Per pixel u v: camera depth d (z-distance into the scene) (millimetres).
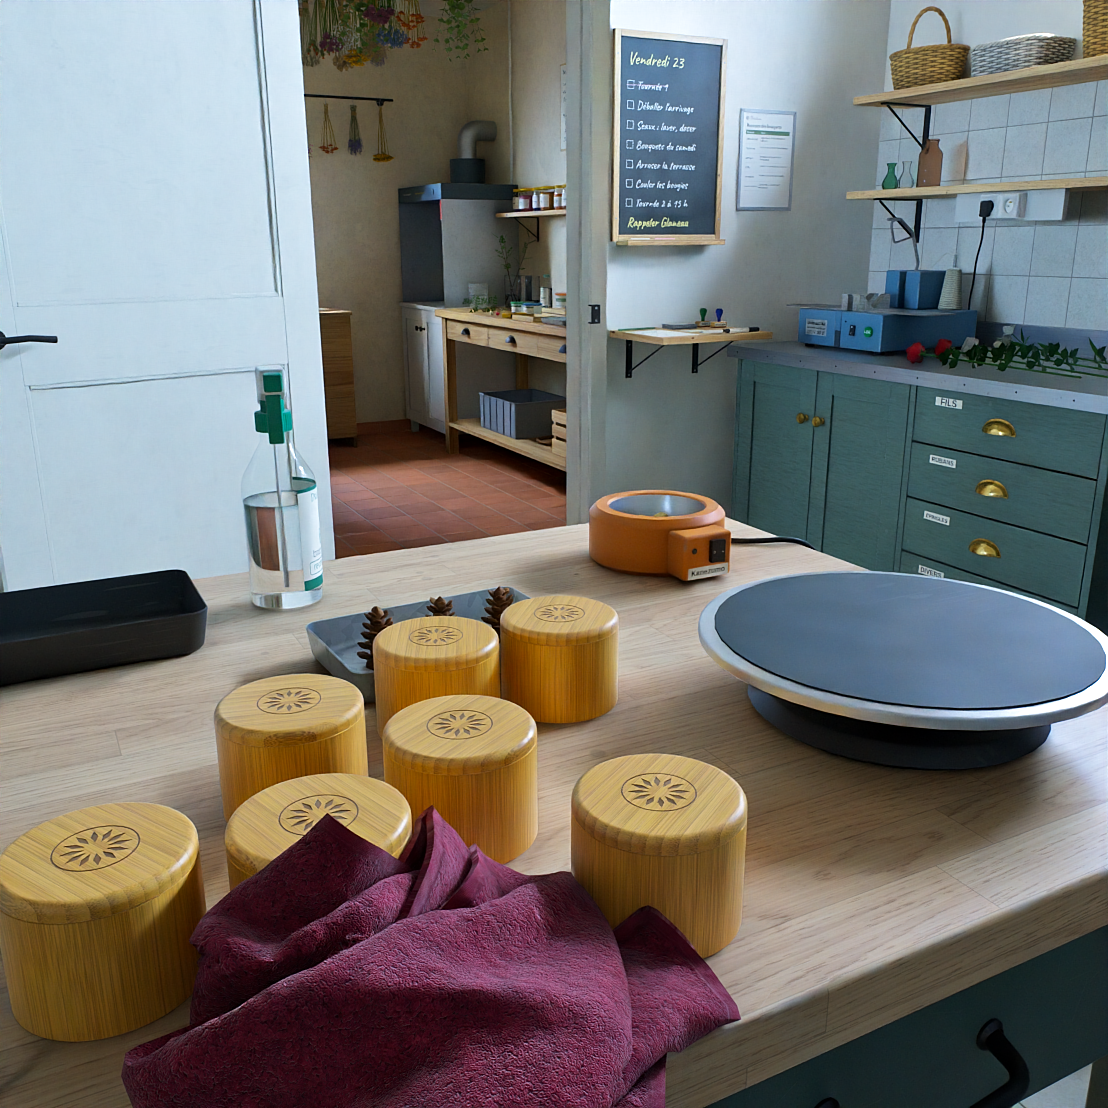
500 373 6507
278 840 490
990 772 693
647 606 1011
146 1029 470
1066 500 2523
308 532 992
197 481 2789
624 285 3405
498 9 6201
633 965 484
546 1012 400
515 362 6445
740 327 3662
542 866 591
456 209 6121
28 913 445
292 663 878
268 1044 387
